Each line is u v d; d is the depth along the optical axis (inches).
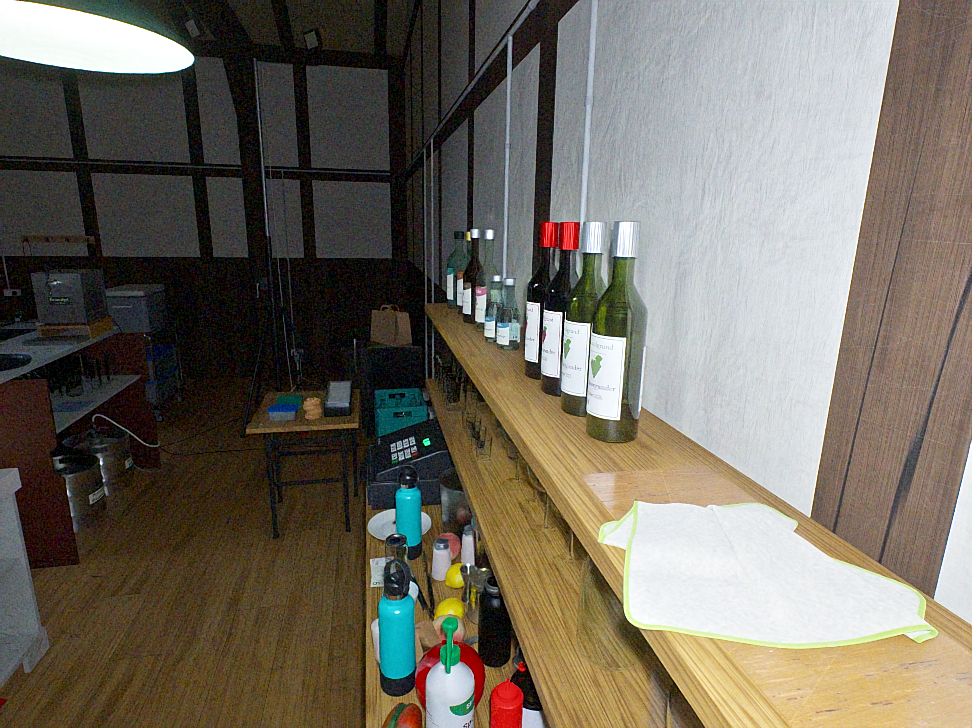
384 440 84.01
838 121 22.05
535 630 33.12
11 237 234.50
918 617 16.53
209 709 85.27
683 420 33.76
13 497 84.05
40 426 112.26
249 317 261.84
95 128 231.54
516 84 67.85
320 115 247.79
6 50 35.70
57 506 116.58
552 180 55.95
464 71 101.88
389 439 83.81
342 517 141.72
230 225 250.78
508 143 70.69
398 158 252.16
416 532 62.65
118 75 228.86
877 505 20.76
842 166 21.93
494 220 81.91
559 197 54.09
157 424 203.80
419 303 210.12
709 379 31.03
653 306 36.88
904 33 19.13
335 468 169.99
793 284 24.66
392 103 246.25
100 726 82.07
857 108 21.18
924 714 13.65
